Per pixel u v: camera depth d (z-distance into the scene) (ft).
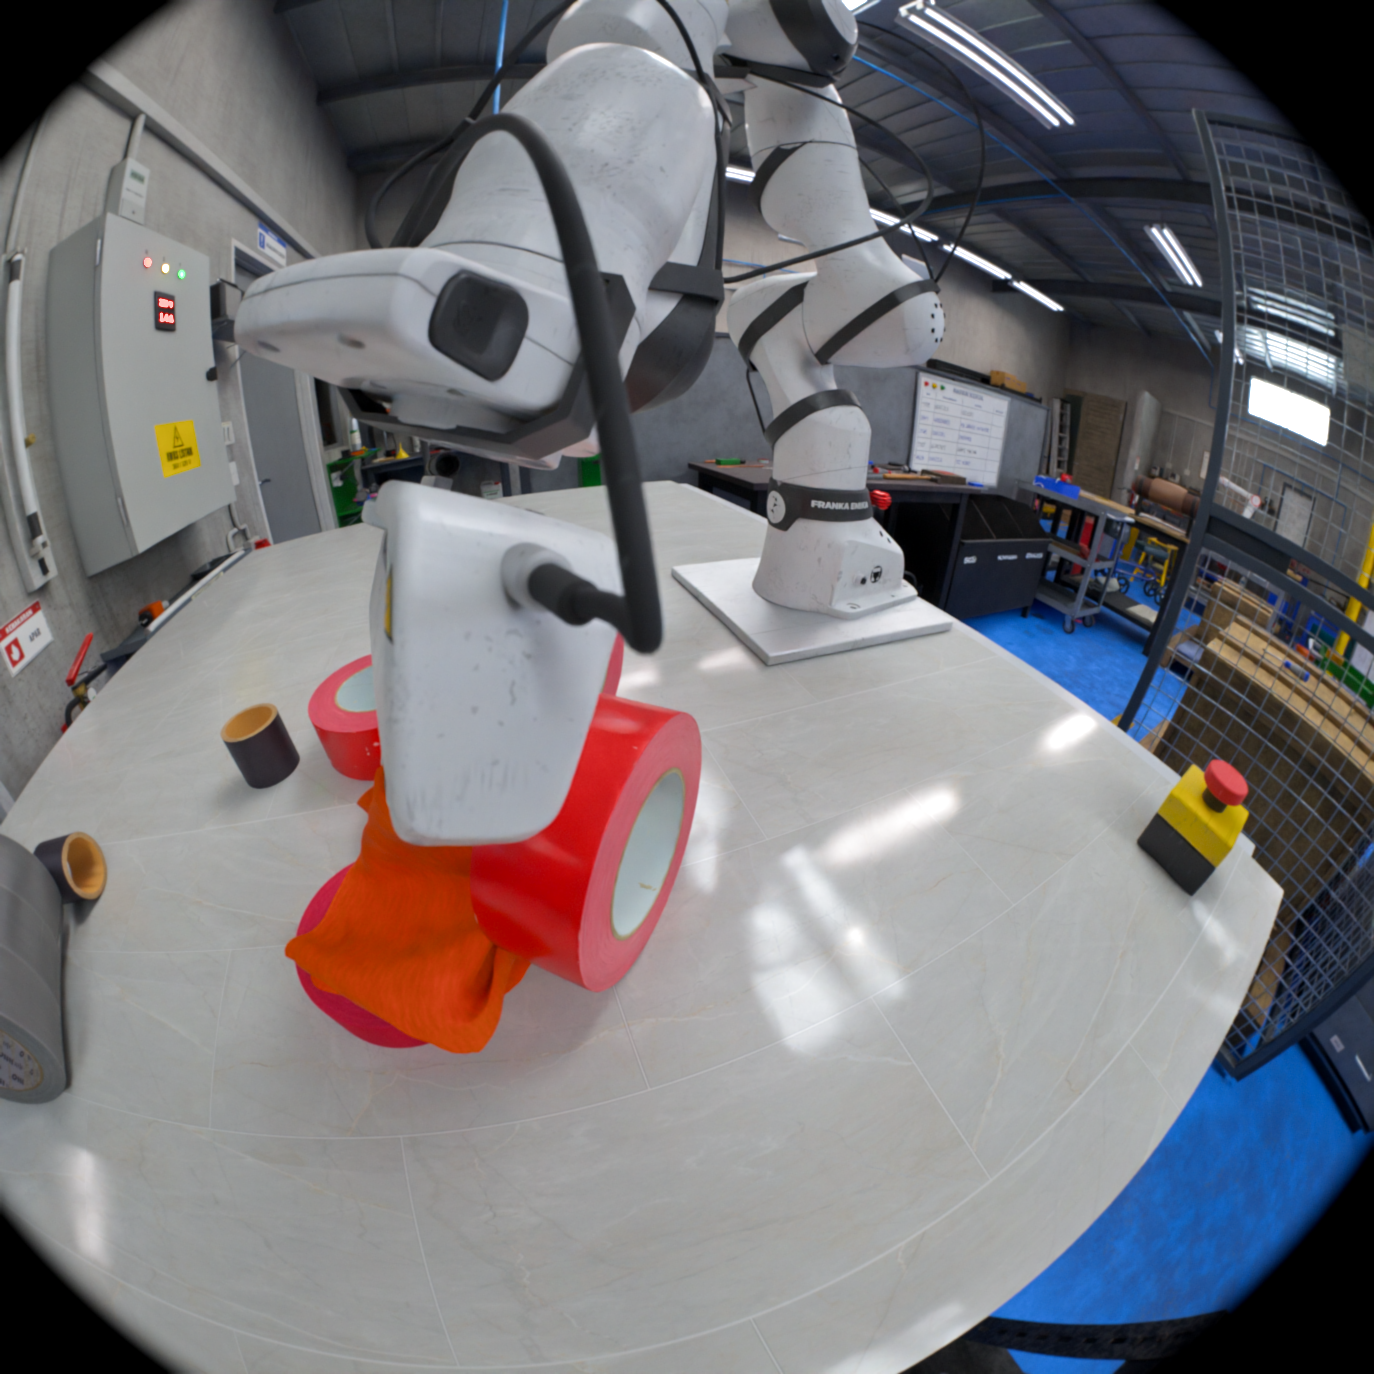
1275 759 1.925
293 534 6.544
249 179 2.612
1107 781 1.025
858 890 0.852
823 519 1.647
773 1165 0.456
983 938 0.726
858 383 6.654
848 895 0.844
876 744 1.216
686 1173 0.454
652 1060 0.603
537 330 0.337
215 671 1.590
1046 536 7.983
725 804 1.058
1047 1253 0.223
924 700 1.381
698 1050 0.616
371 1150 0.428
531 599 0.265
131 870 0.740
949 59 2.824
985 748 1.181
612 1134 0.504
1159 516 16.273
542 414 0.401
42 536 1.249
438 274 0.223
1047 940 0.692
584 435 0.439
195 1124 0.347
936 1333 0.175
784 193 1.019
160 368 1.924
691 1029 0.646
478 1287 0.281
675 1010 0.674
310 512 7.369
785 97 0.739
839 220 1.026
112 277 1.028
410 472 12.583
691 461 6.540
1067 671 7.048
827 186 0.955
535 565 0.259
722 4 0.366
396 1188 0.386
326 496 7.679
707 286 0.669
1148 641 7.467
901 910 0.804
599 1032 0.641
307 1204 0.318
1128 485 15.600
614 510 0.165
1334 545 6.915
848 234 1.047
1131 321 12.084
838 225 1.036
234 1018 0.543
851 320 1.210
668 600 2.002
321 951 0.558
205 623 2.060
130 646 2.111
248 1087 0.447
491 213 0.310
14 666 1.146
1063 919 0.721
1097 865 0.810
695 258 0.706
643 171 0.324
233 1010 0.556
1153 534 6.824
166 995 0.525
